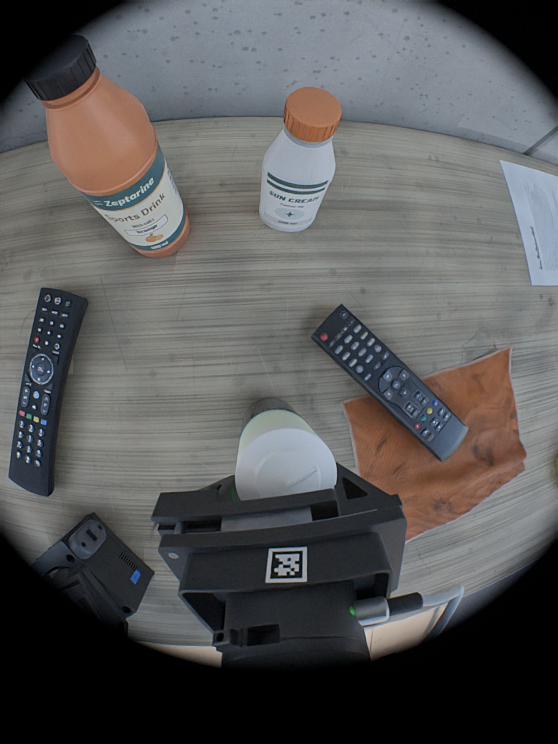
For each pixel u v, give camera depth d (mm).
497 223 361
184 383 294
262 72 280
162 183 210
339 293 323
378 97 318
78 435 274
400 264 335
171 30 212
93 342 289
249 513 121
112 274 301
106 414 281
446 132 373
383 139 359
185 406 291
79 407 278
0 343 276
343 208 338
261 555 102
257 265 318
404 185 352
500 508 306
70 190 309
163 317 301
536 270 358
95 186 166
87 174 153
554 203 384
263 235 323
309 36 235
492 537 300
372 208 342
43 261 294
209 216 320
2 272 287
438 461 307
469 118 338
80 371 284
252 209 326
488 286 345
